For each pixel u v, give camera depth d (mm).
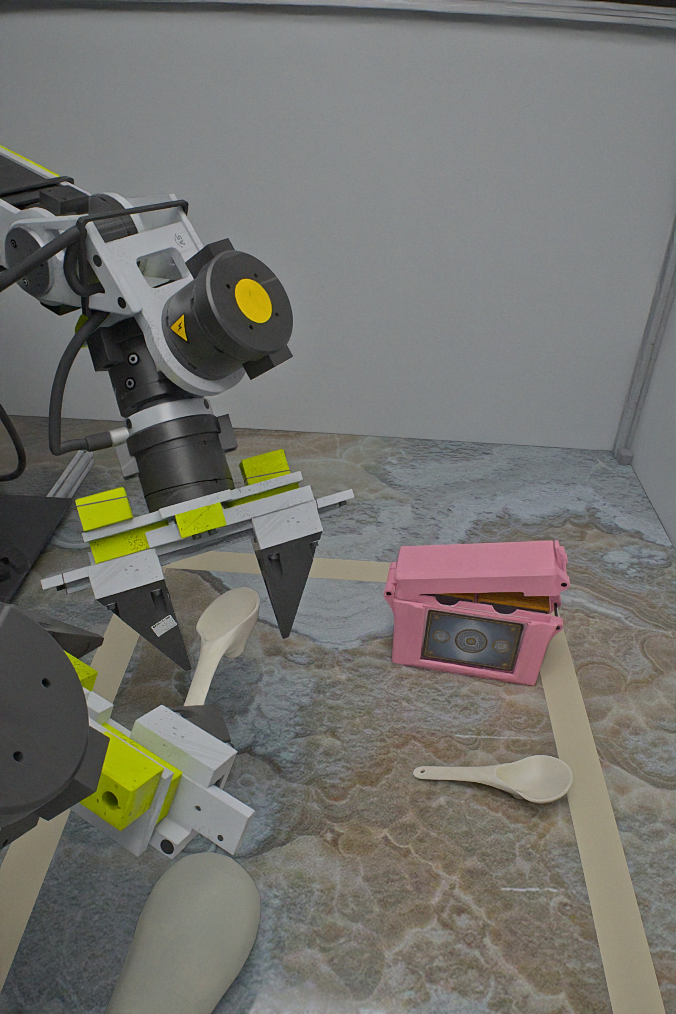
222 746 319
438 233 933
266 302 412
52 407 432
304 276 975
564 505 969
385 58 825
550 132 858
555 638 760
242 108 863
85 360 1063
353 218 929
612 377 1030
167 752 308
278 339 413
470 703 685
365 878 540
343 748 638
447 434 1098
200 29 818
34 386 1091
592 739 654
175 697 677
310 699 682
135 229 458
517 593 672
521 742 649
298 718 663
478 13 778
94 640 407
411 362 1036
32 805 178
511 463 1055
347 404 1079
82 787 195
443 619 679
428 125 862
